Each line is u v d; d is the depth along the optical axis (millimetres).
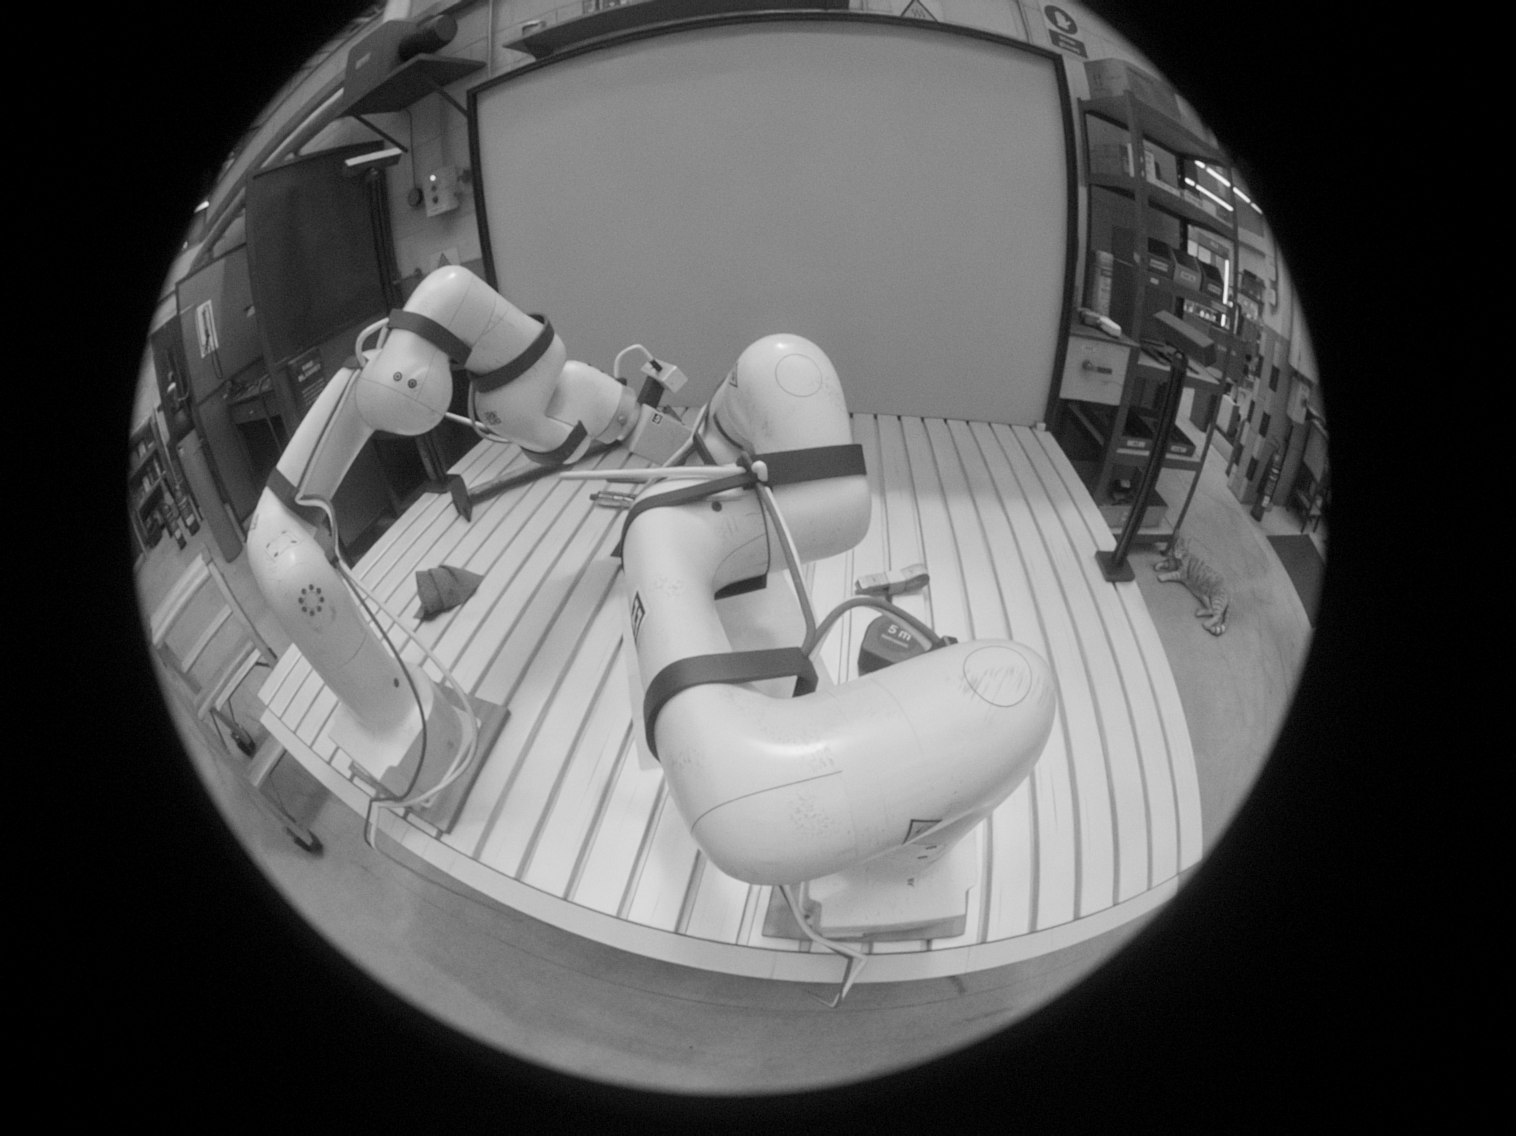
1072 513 700
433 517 822
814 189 806
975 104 621
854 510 326
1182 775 284
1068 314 791
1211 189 4889
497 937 687
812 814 139
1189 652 1111
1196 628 1181
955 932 243
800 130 742
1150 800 282
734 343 1018
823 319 949
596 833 380
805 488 319
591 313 1039
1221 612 1187
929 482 808
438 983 495
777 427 327
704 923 294
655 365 611
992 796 155
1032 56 502
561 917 292
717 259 923
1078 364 1109
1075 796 332
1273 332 1157
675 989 624
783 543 256
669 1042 482
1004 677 167
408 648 558
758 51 654
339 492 1720
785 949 267
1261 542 1404
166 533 2275
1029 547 647
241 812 662
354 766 380
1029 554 635
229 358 1806
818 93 689
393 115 1410
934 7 958
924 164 726
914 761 148
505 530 776
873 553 674
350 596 331
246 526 2254
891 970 233
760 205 845
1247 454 1617
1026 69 529
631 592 260
